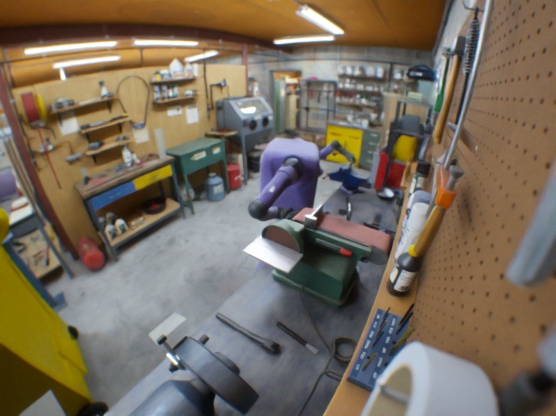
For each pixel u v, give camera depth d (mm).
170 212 2721
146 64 4946
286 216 1254
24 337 639
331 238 789
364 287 903
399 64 3586
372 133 4058
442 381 87
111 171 2196
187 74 2613
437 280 338
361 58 3932
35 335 743
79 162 1925
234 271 2160
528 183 132
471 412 69
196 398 355
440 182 306
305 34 3242
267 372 606
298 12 1963
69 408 716
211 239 2586
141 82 2241
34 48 1369
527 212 127
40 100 1210
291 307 829
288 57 4763
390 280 519
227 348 674
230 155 3848
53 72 2792
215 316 772
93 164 2078
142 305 1726
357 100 4359
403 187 1095
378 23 2220
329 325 755
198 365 372
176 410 313
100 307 1633
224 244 2513
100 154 2119
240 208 3194
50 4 888
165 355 1362
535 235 66
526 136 142
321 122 5160
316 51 4350
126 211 2554
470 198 289
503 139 196
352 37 3180
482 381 85
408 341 352
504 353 99
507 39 181
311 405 513
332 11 2011
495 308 134
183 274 2093
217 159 3145
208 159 2999
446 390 82
